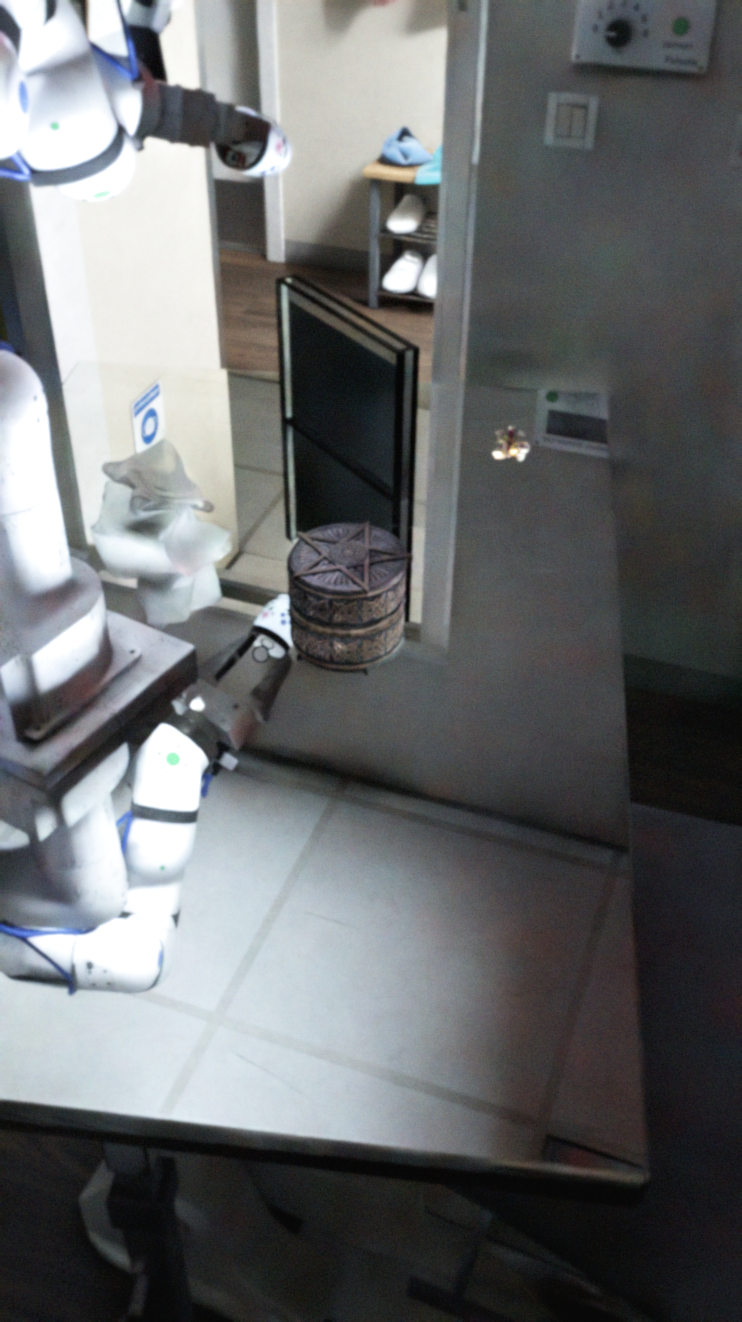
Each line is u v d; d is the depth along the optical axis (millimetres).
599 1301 1286
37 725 972
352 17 3825
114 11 2476
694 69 1839
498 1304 1580
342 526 1156
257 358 3789
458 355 2322
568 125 1958
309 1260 1592
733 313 2054
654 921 1395
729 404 2150
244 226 4440
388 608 1107
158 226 2906
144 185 2805
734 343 2083
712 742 2454
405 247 4210
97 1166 1757
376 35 3832
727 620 2411
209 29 4064
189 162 2978
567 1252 1113
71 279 2579
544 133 1989
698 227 1992
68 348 2627
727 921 1400
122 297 2824
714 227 1984
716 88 1863
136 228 2814
